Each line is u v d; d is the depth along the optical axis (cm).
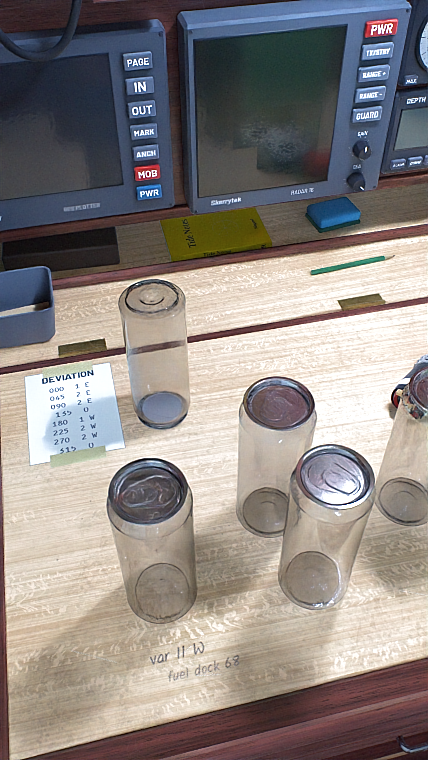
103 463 73.2
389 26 72.7
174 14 71.7
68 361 83.7
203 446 74.7
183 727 55.3
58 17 69.3
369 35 72.9
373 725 54.3
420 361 77.8
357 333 86.7
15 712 56.2
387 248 98.8
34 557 65.8
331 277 94.4
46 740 54.7
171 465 52.0
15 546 66.6
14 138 74.1
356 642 59.9
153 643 60.0
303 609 62.0
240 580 64.0
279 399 56.8
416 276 94.4
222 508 69.3
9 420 77.4
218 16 70.1
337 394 79.7
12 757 53.9
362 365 82.8
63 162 77.4
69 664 58.8
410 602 62.3
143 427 76.6
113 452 74.2
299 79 75.1
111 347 85.4
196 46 70.0
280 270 95.5
